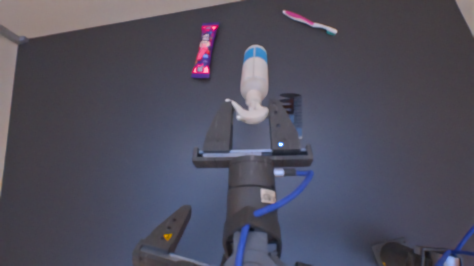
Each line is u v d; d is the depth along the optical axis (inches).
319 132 24.92
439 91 25.10
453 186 22.58
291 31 28.38
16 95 28.95
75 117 27.55
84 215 24.50
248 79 13.71
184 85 27.57
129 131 26.58
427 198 22.47
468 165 22.96
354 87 25.93
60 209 24.85
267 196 9.33
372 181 23.24
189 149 25.50
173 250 11.67
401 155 23.68
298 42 27.92
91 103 27.87
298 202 23.25
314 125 25.15
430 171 23.08
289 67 27.15
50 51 30.29
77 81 28.81
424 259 16.64
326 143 24.56
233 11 29.77
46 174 25.98
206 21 29.69
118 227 23.92
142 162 25.52
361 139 24.39
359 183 23.29
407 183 22.95
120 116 27.15
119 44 29.77
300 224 22.72
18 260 23.82
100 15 29.16
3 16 27.29
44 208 25.01
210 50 27.35
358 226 22.29
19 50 30.71
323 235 22.32
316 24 27.73
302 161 10.63
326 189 23.37
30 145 27.05
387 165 23.53
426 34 26.94
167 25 29.98
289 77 26.83
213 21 29.61
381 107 25.12
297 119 25.34
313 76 26.64
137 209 24.25
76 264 23.30
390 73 26.04
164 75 28.12
